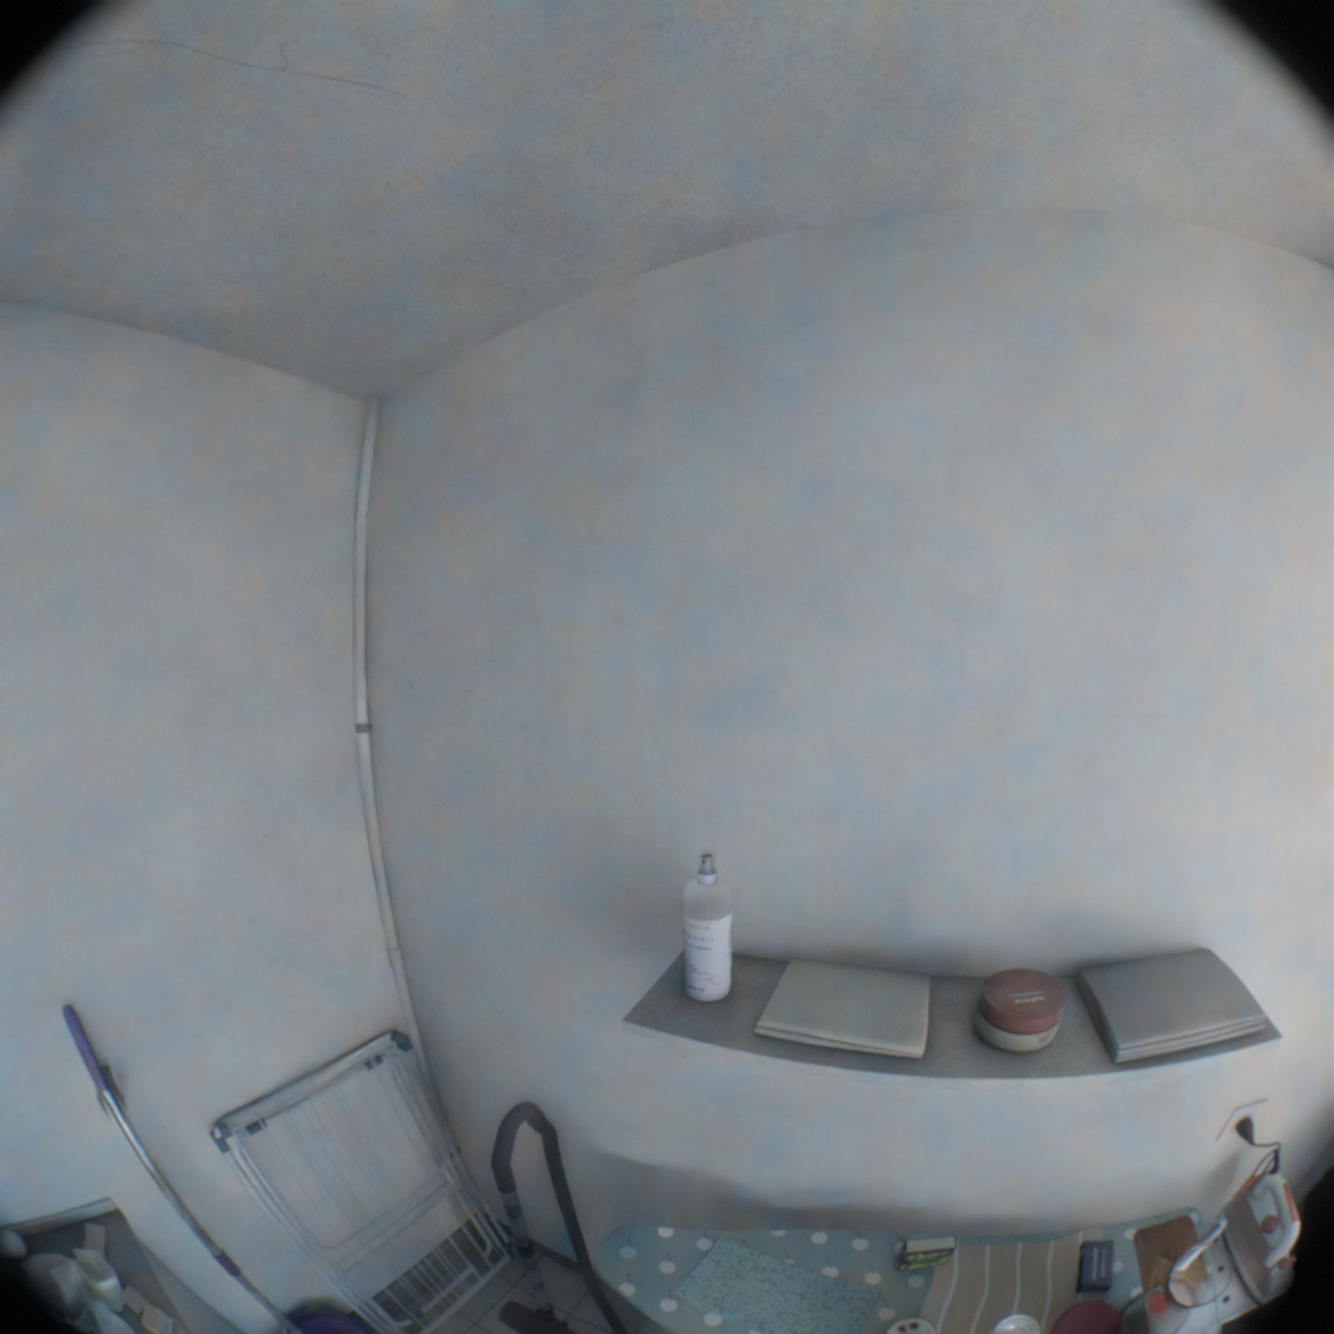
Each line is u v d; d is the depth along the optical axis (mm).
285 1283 416
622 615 726
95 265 284
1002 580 503
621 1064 761
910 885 557
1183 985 312
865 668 581
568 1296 774
